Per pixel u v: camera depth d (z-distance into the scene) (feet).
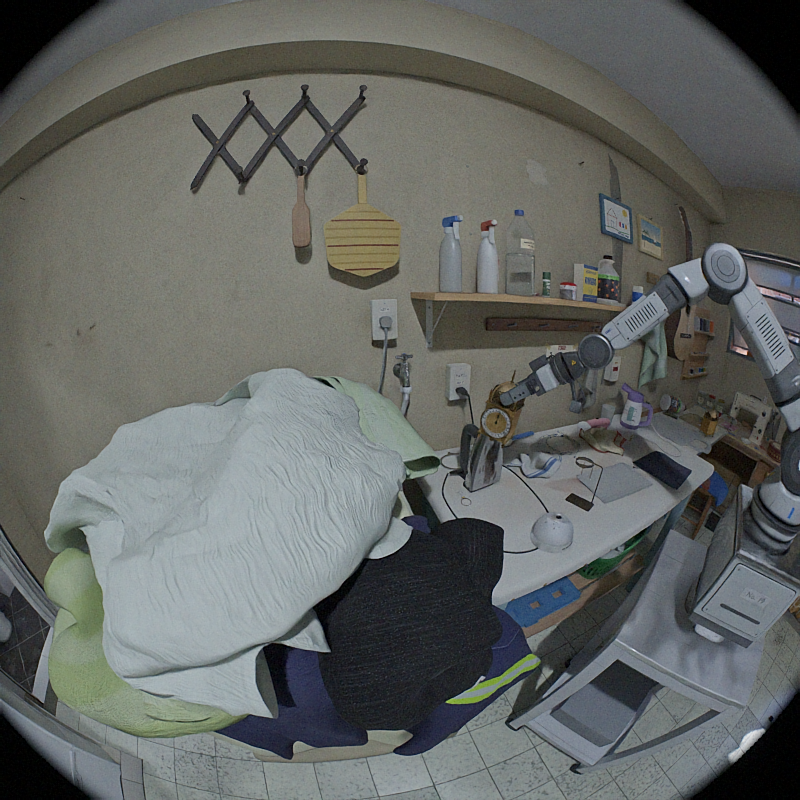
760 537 0.685
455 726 1.039
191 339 2.623
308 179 2.381
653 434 3.663
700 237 3.889
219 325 2.662
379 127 2.303
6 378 1.841
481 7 1.169
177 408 1.645
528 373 3.730
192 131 1.819
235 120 1.854
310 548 0.913
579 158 2.821
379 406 2.434
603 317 3.774
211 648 0.525
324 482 1.115
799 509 0.478
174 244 2.251
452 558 1.306
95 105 0.937
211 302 2.565
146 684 0.485
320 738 1.016
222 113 1.829
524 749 1.744
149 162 1.804
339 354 3.075
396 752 1.220
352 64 1.835
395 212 2.697
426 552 1.328
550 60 1.722
